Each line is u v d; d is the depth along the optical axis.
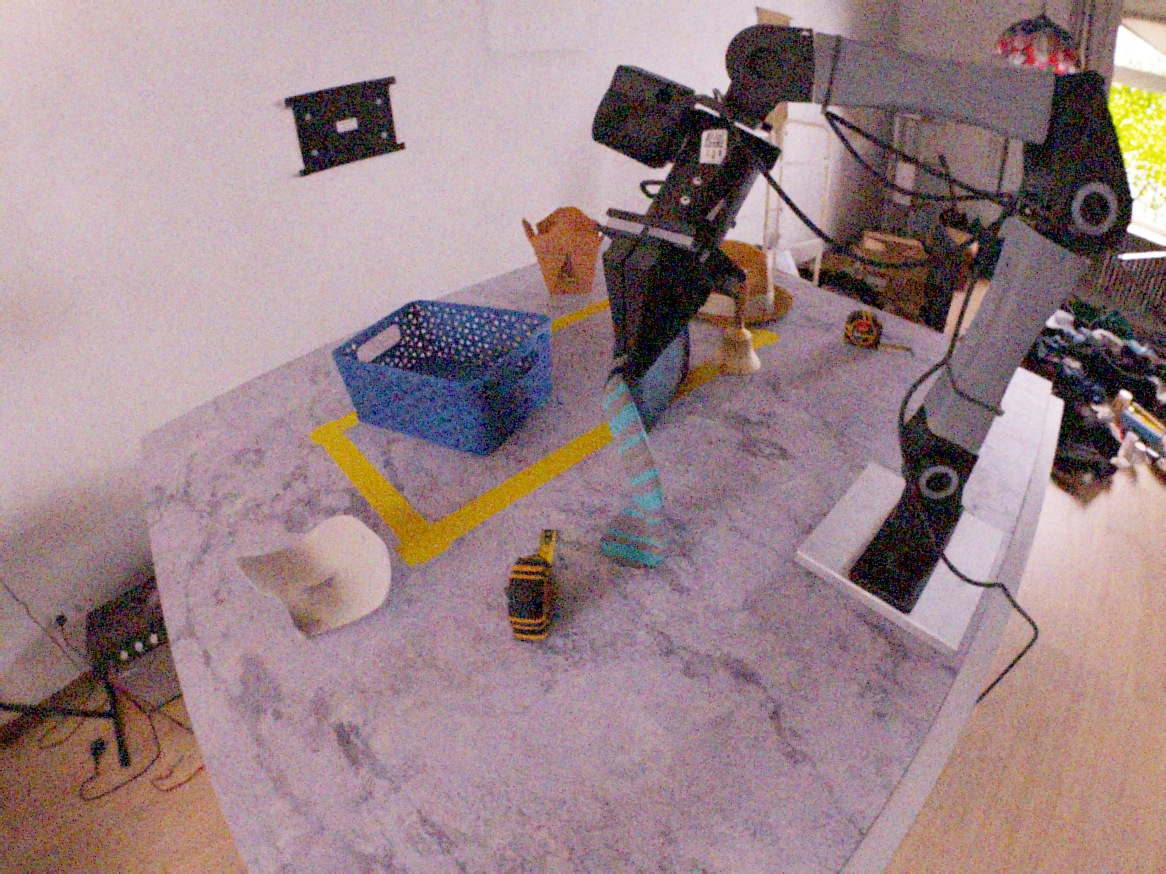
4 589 0.984
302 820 0.335
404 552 0.570
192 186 1.053
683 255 0.388
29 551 1.027
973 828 0.869
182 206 1.058
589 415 0.753
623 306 0.395
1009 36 1.631
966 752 1.028
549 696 0.430
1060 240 0.267
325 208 1.347
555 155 1.814
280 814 0.337
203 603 0.513
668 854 0.316
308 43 1.070
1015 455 0.618
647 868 0.309
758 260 0.931
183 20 0.821
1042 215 0.266
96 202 0.889
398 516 0.615
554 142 1.783
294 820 0.334
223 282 1.229
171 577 0.543
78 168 0.819
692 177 0.353
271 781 0.359
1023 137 0.242
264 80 1.046
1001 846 0.812
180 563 0.562
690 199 0.354
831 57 0.271
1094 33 2.160
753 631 0.465
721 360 0.826
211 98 0.976
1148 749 0.850
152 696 1.198
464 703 0.427
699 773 0.365
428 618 0.500
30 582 1.046
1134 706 0.960
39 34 0.606
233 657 0.459
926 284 3.074
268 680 0.440
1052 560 1.446
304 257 1.370
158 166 0.965
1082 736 0.954
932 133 3.667
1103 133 0.203
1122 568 1.345
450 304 0.822
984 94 0.237
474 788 0.366
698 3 1.886
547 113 1.701
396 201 1.492
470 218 1.703
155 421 1.229
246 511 0.635
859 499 0.562
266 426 0.794
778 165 2.075
